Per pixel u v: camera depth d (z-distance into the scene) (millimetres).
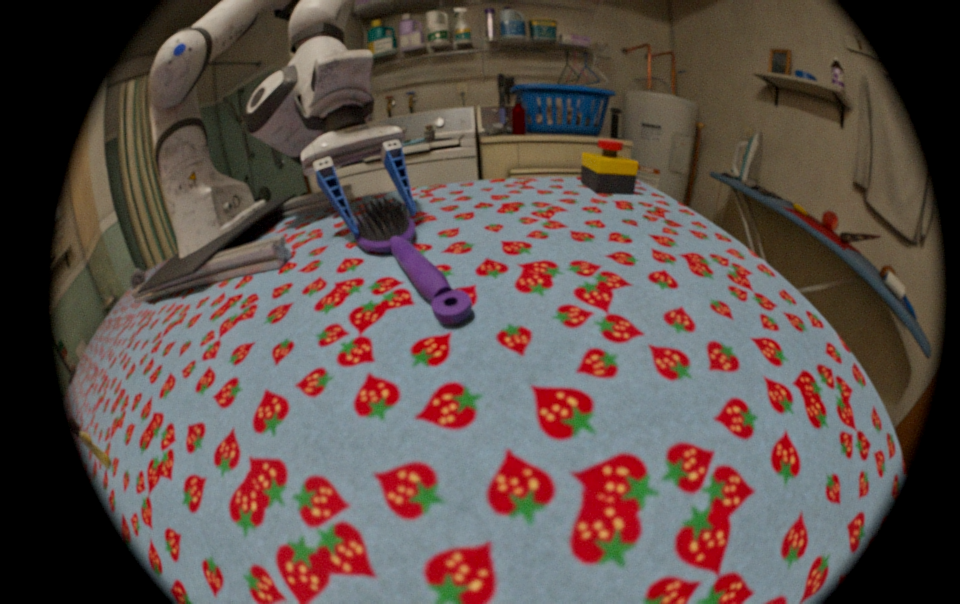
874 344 297
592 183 377
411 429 107
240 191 342
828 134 398
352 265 230
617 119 1046
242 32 174
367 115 270
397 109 1508
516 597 51
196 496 50
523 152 1112
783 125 660
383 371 134
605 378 124
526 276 200
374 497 81
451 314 151
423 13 1096
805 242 727
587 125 1224
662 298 171
